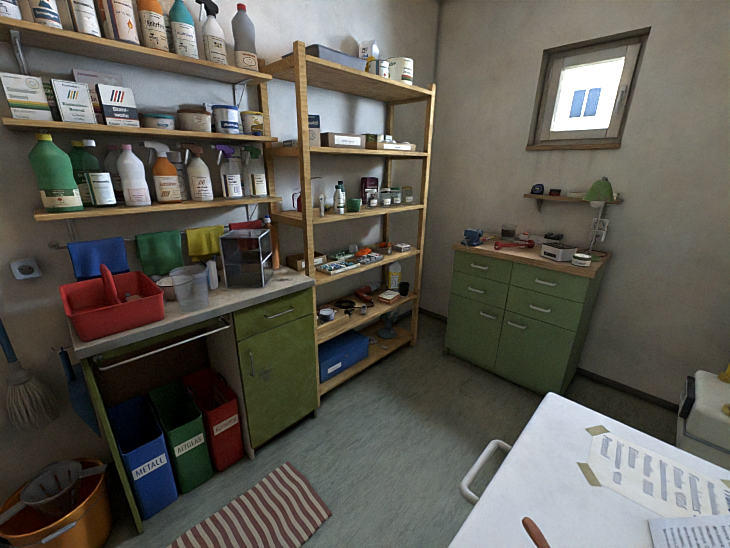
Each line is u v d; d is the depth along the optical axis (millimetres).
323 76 1521
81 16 954
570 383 2088
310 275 1569
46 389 1181
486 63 2149
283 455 1554
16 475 1227
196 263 1512
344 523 1262
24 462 1234
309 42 1646
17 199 1055
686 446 1135
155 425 1356
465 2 2156
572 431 660
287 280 1456
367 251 2053
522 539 468
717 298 1626
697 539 433
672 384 1833
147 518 1267
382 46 1995
